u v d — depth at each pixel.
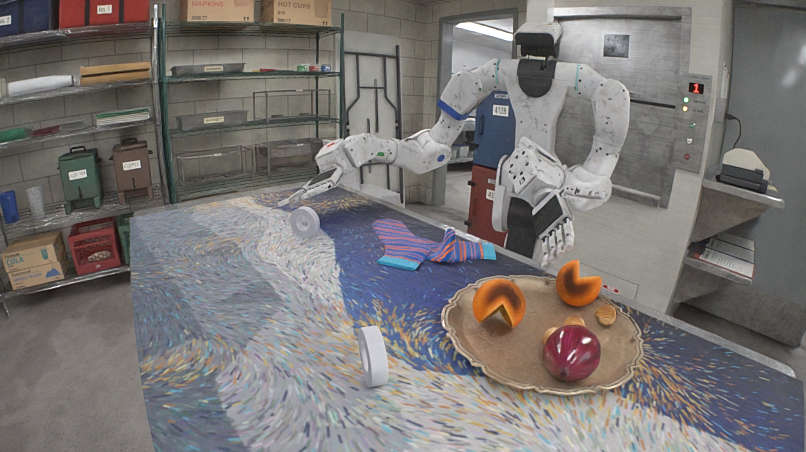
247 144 2.939
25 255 1.679
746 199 1.267
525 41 0.950
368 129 3.502
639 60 1.482
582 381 0.421
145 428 1.176
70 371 1.362
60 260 1.877
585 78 0.909
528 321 0.558
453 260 0.757
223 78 2.640
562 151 1.946
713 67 1.178
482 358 0.475
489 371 0.430
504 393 0.413
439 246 0.818
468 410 0.389
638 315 0.562
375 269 0.725
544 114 1.013
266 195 1.205
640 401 0.377
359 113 3.415
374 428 0.362
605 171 0.962
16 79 1.624
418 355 0.484
